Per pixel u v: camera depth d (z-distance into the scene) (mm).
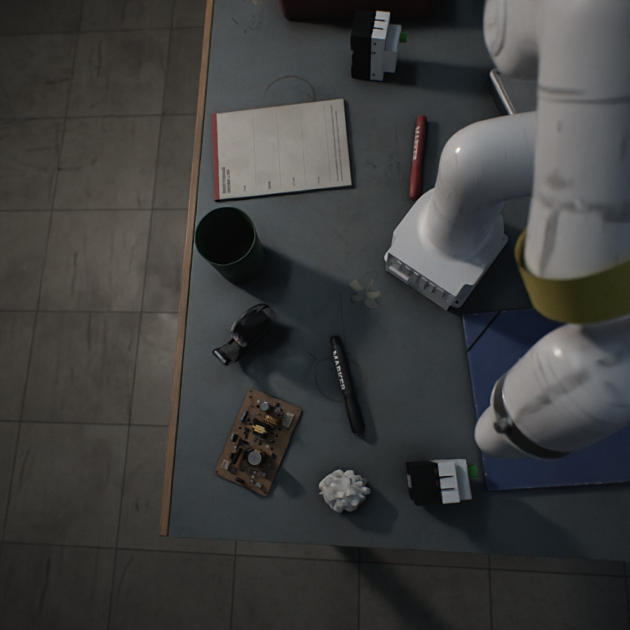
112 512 1483
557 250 303
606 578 1337
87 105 1784
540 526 682
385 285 771
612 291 296
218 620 1397
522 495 692
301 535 706
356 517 705
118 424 1536
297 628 1376
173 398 762
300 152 824
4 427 1564
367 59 801
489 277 759
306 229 801
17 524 1499
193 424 751
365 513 705
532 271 326
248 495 723
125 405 1546
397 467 714
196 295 793
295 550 1418
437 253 693
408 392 734
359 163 817
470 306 753
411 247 700
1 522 1504
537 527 683
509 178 507
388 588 1377
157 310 1601
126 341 1589
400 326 756
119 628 1415
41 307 1638
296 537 706
